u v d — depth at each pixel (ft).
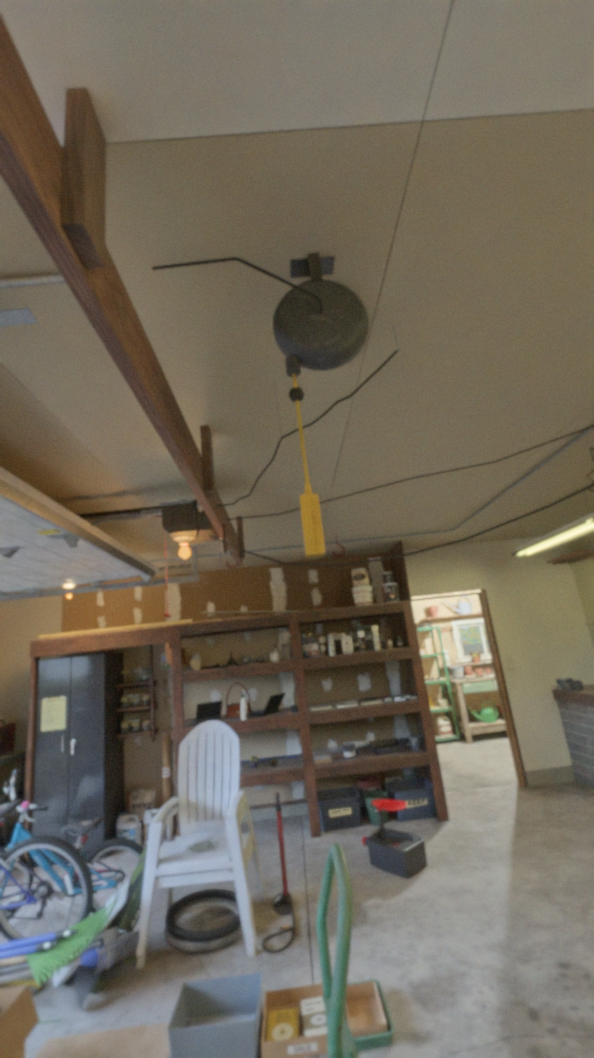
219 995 7.054
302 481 9.228
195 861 8.844
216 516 7.430
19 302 4.113
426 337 5.212
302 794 15.286
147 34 2.464
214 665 15.398
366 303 4.589
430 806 13.736
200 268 3.966
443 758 20.123
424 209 3.649
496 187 3.533
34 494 6.680
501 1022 6.310
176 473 8.168
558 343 5.597
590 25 2.630
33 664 14.513
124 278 3.983
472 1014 6.495
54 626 16.719
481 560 17.484
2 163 2.027
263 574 17.263
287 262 4.003
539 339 5.477
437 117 3.011
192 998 7.048
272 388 5.879
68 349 4.772
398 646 15.041
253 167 3.194
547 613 16.965
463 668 24.802
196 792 10.662
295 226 3.673
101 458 7.280
